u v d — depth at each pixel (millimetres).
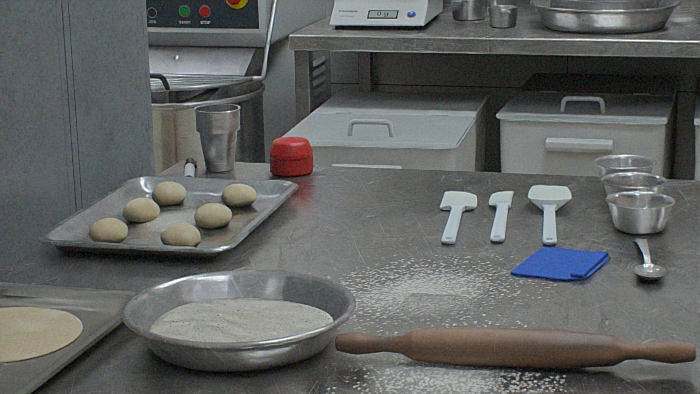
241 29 3650
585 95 3696
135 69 2242
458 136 3230
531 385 1347
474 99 3673
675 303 1571
